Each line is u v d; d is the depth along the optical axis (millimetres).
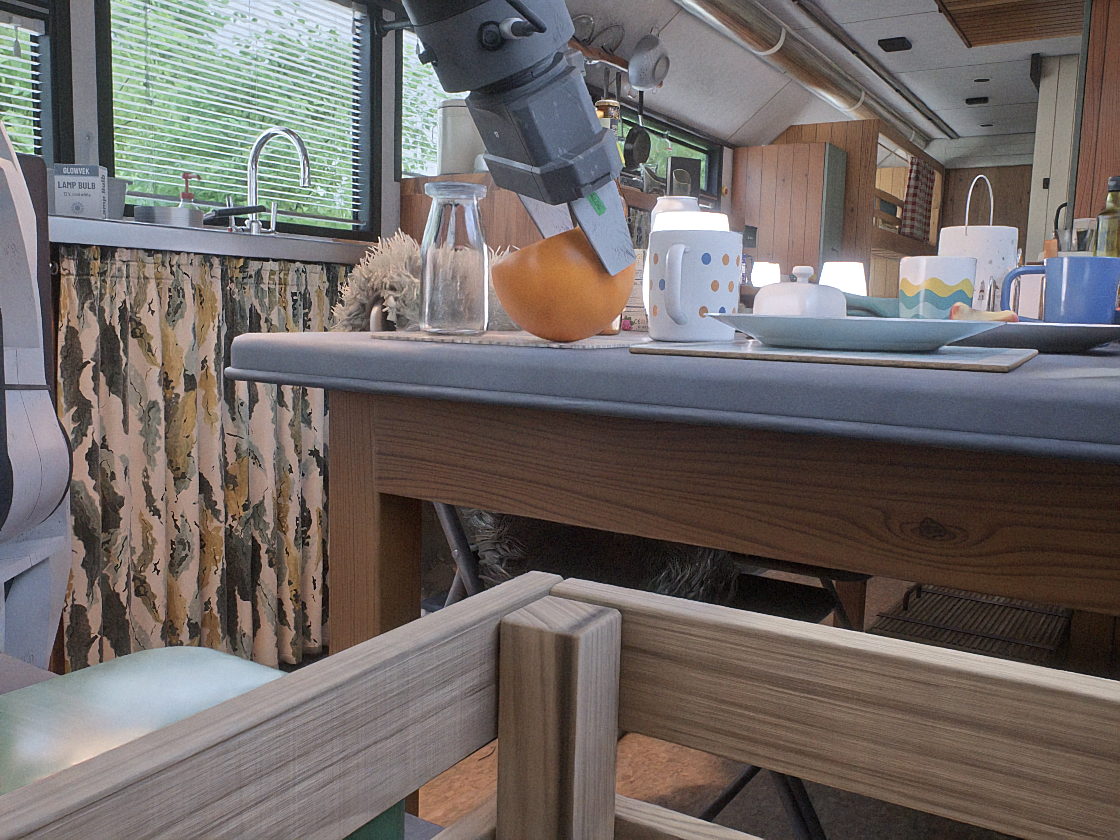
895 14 4206
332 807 146
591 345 634
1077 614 2011
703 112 4957
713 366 529
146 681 254
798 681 172
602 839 188
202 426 1781
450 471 707
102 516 1641
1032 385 445
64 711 235
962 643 1649
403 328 982
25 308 837
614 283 631
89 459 1571
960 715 159
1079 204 2728
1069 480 490
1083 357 740
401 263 985
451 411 702
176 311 1699
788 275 5037
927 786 162
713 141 5268
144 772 117
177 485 1735
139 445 1680
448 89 570
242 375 723
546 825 180
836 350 605
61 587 892
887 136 5633
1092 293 1010
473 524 956
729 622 179
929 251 6888
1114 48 2652
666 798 1531
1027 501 501
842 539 555
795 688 173
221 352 1788
